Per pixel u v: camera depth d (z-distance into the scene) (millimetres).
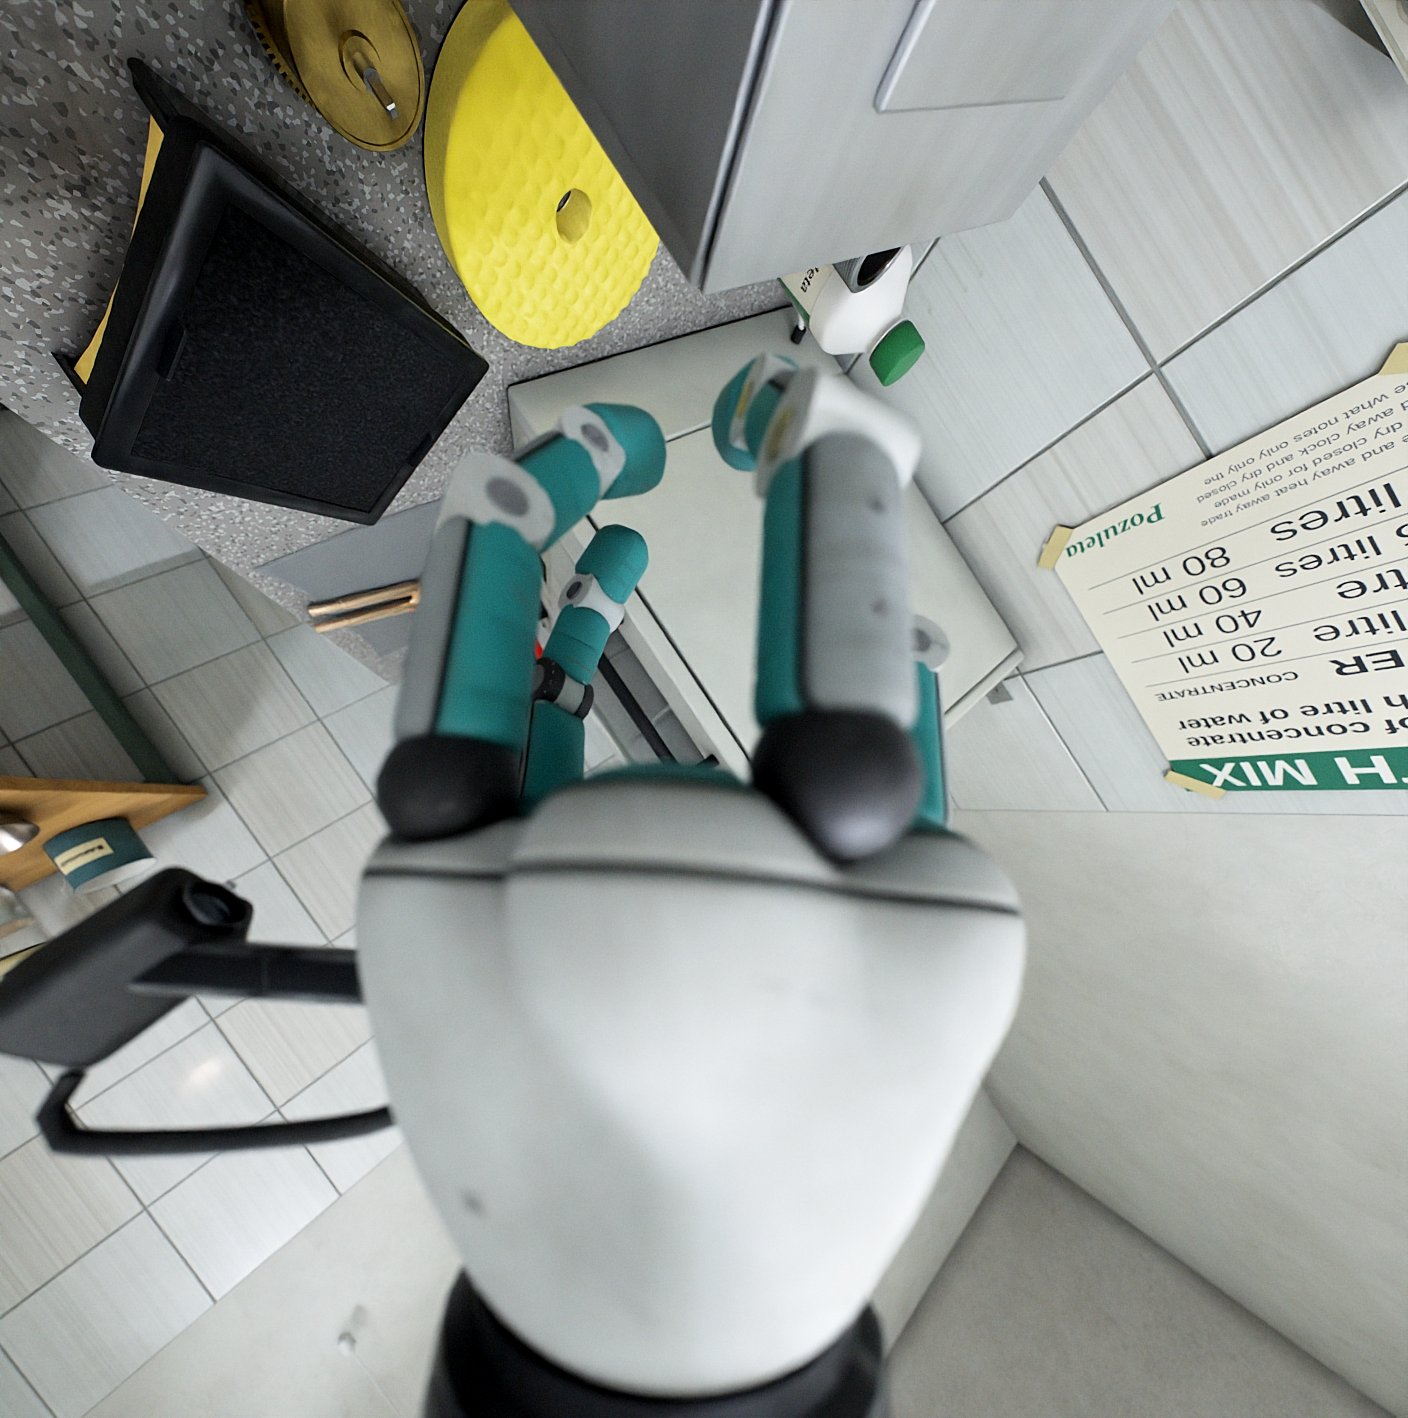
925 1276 1081
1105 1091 801
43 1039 65
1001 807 634
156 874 77
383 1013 51
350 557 415
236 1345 717
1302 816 383
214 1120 749
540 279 276
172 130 152
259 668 873
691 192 111
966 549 480
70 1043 67
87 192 173
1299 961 445
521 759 117
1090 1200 1048
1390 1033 417
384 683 935
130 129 167
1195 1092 640
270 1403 718
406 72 176
